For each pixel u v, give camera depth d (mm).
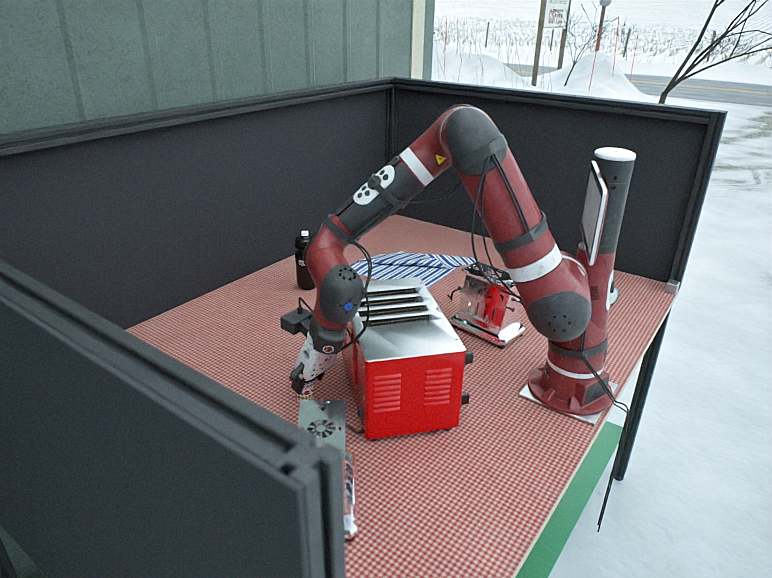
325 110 2137
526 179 2215
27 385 618
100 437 535
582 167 2069
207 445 404
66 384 539
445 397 1251
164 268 1747
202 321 1746
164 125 1570
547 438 1294
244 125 1846
